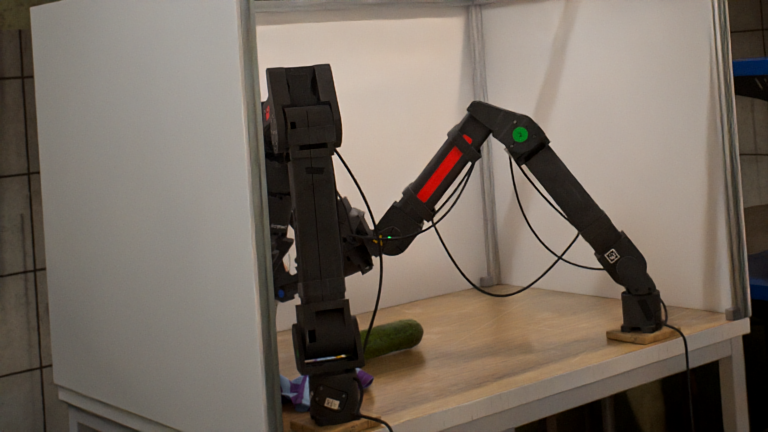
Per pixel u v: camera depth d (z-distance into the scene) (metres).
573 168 2.349
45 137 1.923
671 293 2.177
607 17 2.268
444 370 1.838
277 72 1.659
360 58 2.353
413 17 2.442
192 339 1.583
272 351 1.472
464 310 2.272
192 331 1.582
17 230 2.566
